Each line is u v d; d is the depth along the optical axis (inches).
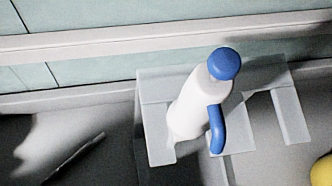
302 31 15.86
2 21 12.25
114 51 14.51
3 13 11.81
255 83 22.59
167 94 21.60
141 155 20.67
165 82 20.00
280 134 22.26
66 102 19.75
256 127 22.22
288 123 22.60
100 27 13.77
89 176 19.88
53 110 20.77
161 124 21.51
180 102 8.61
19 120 20.51
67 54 14.04
